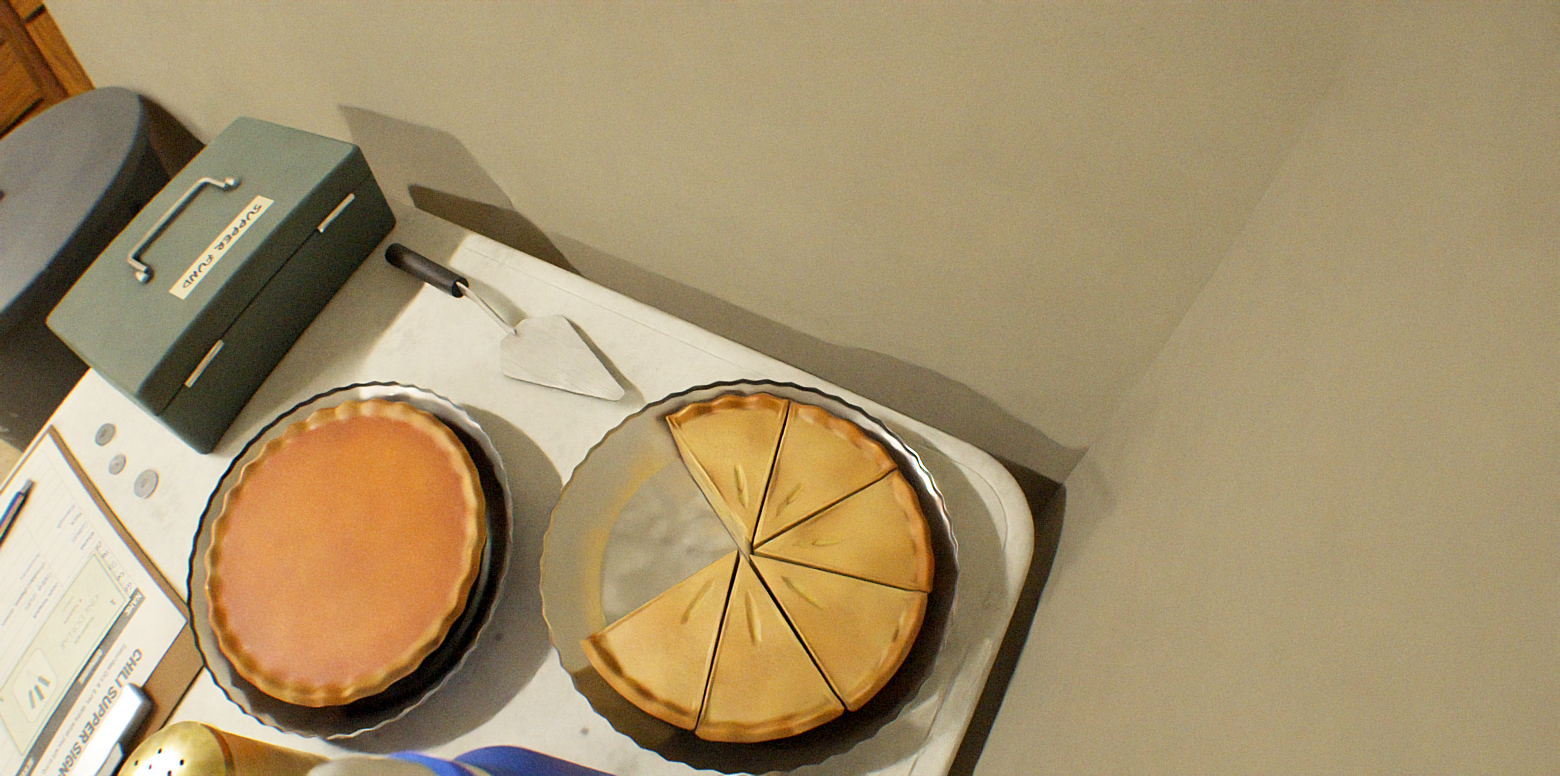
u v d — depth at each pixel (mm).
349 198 490
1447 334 117
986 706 433
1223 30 241
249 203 454
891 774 359
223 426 444
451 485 407
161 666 357
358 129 612
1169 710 183
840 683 351
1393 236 153
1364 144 186
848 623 362
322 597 366
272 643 349
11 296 578
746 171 437
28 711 322
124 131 726
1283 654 138
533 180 549
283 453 413
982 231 389
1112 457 406
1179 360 339
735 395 455
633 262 577
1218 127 274
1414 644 96
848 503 399
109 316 398
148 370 374
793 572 373
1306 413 176
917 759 364
